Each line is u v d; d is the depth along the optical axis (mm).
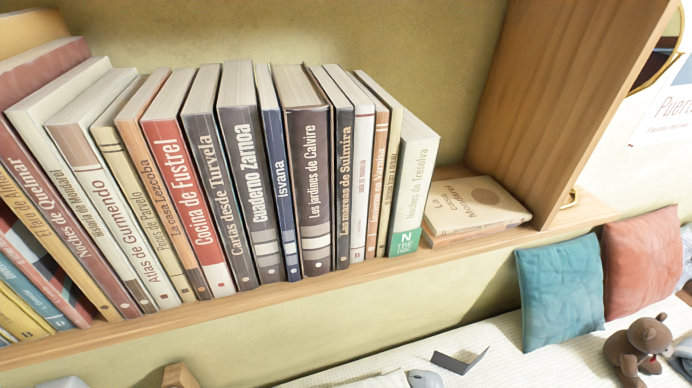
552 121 457
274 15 413
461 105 599
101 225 281
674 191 1133
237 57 430
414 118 391
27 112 214
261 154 294
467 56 539
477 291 1119
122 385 797
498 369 984
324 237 381
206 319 377
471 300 1149
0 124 213
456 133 637
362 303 922
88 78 297
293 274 402
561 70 432
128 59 393
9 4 331
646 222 1098
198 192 294
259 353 910
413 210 406
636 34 340
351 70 491
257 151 291
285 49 442
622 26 352
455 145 657
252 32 417
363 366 983
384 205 392
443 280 992
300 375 1081
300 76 365
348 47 468
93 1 350
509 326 1107
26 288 300
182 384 765
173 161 267
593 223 549
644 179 1007
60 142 233
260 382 1020
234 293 395
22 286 297
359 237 412
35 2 336
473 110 615
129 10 365
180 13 381
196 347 798
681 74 747
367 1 438
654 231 1082
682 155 990
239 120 267
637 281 1054
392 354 1022
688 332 1112
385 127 322
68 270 299
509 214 500
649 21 328
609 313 1105
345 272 429
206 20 394
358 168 342
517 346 1048
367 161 340
